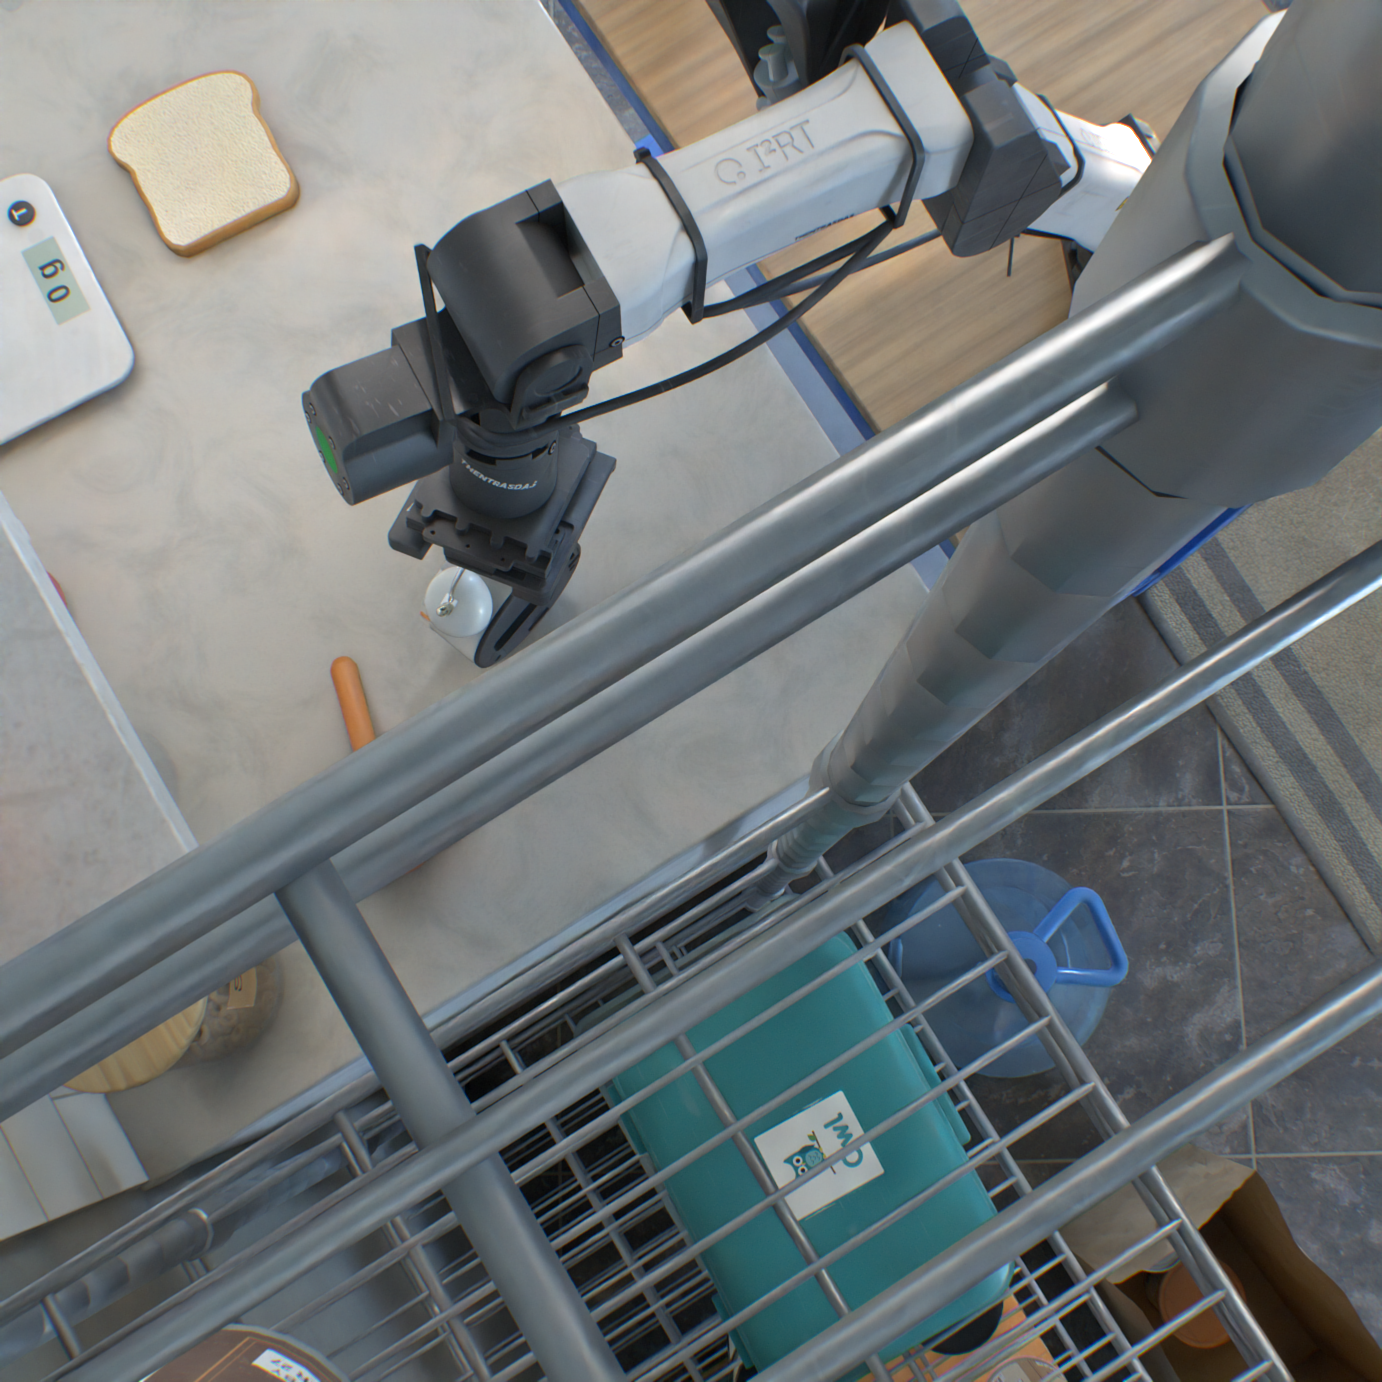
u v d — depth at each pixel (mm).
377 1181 109
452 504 820
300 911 114
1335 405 130
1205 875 1897
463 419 695
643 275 667
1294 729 1924
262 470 1043
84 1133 913
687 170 677
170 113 1075
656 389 717
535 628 1023
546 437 774
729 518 1036
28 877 538
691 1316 1808
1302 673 1937
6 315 1043
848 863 1900
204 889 111
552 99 1090
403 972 984
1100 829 1907
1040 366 118
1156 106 1132
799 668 1018
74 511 1038
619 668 116
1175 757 1922
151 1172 963
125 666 1019
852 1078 822
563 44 1098
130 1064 808
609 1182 1682
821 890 517
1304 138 108
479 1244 110
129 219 1075
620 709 141
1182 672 115
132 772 545
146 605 1026
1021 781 113
